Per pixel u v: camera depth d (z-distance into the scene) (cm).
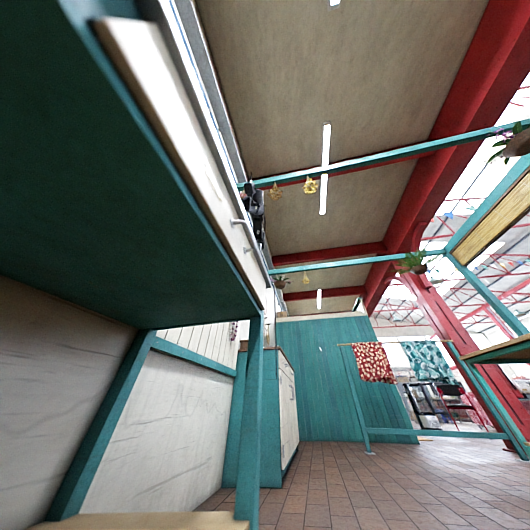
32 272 47.3
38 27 18.6
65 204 32.8
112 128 24.4
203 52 170.9
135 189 30.6
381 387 335.0
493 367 289.8
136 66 22.7
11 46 19.5
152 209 33.6
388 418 310.5
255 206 82.6
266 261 401.7
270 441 141.0
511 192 193.4
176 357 100.7
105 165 27.8
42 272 47.4
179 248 41.6
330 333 404.4
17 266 45.4
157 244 40.5
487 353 164.1
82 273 48.1
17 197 31.8
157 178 29.2
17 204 32.8
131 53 22.3
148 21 28.7
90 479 57.3
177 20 146.9
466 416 894.0
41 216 34.7
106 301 60.0
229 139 219.8
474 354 173.6
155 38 27.4
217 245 41.2
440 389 428.3
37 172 28.7
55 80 21.3
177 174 30.3
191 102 35.2
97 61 20.2
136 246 40.9
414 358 271.9
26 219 35.1
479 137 159.6
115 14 23.5
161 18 28.4
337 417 320.5
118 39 20.8
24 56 20.0
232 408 157.3
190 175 31.2
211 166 39.7
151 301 61.1
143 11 28.0
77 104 22.7
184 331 107.5
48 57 20.0
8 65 20.5
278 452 136.9
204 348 125.7
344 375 353.8
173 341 98.3
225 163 44.4
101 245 40.5
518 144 141.0
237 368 175.2
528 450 147.3
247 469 49.2
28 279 49.5
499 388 275.2
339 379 351.3
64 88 21.7
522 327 202.4
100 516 51.4
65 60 20.2
